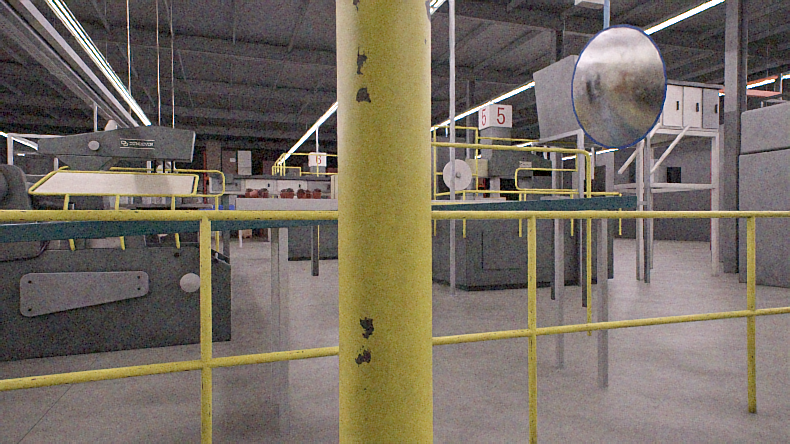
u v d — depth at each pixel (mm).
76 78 3886
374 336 157
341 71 164
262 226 2208
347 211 162
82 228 1978
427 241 163
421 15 161
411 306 158
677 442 2190
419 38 160
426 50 163
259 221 2203
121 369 1575
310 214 1764
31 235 1923
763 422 2414
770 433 2293
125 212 1572
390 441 157
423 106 162
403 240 156
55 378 1514
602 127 3569
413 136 159
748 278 2527
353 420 161
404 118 156
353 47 159
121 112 5204
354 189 159
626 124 3466
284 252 2270
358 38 157
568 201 2763
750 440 2219
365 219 156
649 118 3392
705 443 2183
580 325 2173
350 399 162
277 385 2647
